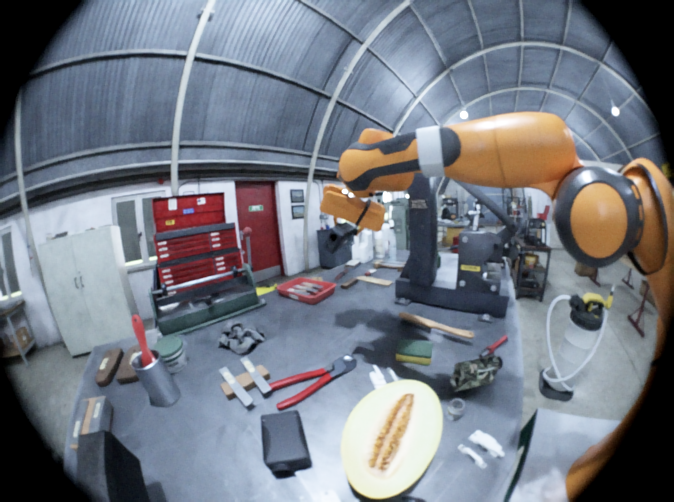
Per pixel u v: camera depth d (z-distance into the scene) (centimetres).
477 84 379.8
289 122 291.5
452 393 31.2
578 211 8.5
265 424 25.4
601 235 6.4
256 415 30.9
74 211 118.3
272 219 395.6
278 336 61.9
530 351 104.6
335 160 409.2
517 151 15.7
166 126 168.0
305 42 194.8
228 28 127.5
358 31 204.6
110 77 73.8
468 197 1099.3
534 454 11.2
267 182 375.4
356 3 153.3
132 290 196.0
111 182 158.9
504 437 16.0
